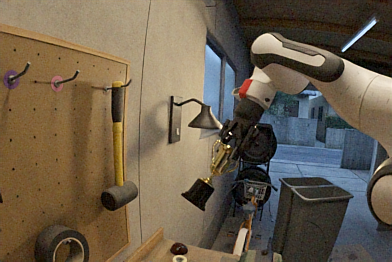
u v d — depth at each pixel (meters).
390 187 0.186
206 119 0.880
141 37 0.656
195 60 1.166
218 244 2.167
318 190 1.608
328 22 2.158
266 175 2.666
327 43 2.880
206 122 0.870
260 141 2.762
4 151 0.258
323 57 0.321
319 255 1.437
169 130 0.933
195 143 1.298
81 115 0.435
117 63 0.532
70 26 0.382
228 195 2.780
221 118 2.010
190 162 1.242
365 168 5.406
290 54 0.379
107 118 0.523
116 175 0.504
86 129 0.454
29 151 0.310
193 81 1.169
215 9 1.462
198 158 1.382
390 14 1.474
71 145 0.413
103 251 0.513
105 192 0.474
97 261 0.485
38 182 0.329
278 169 5.538
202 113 0.903
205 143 1.506
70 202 0.410
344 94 0.297
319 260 1.446
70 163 0.412
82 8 0.400
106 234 0.531
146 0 0.640
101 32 0.480
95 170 0.492
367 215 2.577
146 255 0.766
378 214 0.204
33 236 0.306
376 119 0.247
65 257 0.379
